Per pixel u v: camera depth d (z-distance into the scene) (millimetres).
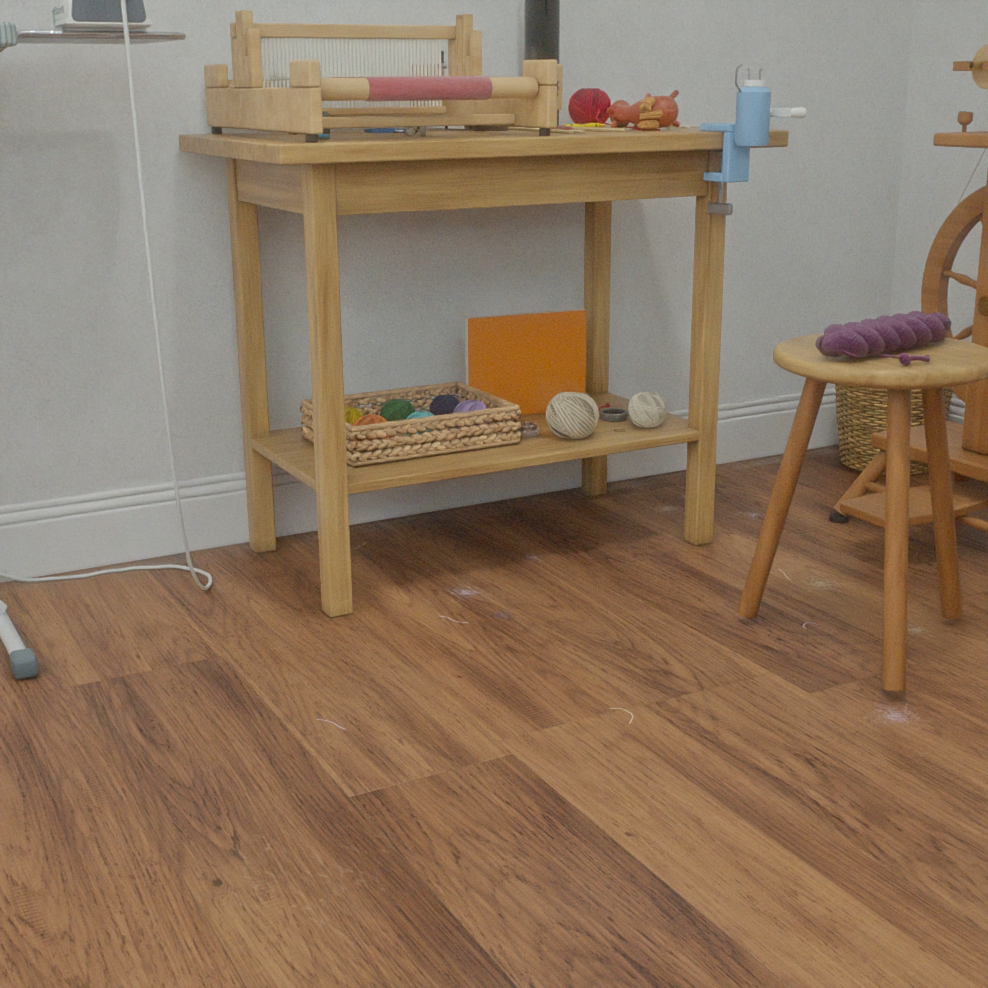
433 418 2282
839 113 2989
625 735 1791
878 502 2422
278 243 2460
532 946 1355
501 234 2669
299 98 1931
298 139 2054
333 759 1734
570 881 1465
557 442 2386
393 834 1559
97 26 1860
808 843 1534
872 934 1370
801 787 1656
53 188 2254
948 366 1823
